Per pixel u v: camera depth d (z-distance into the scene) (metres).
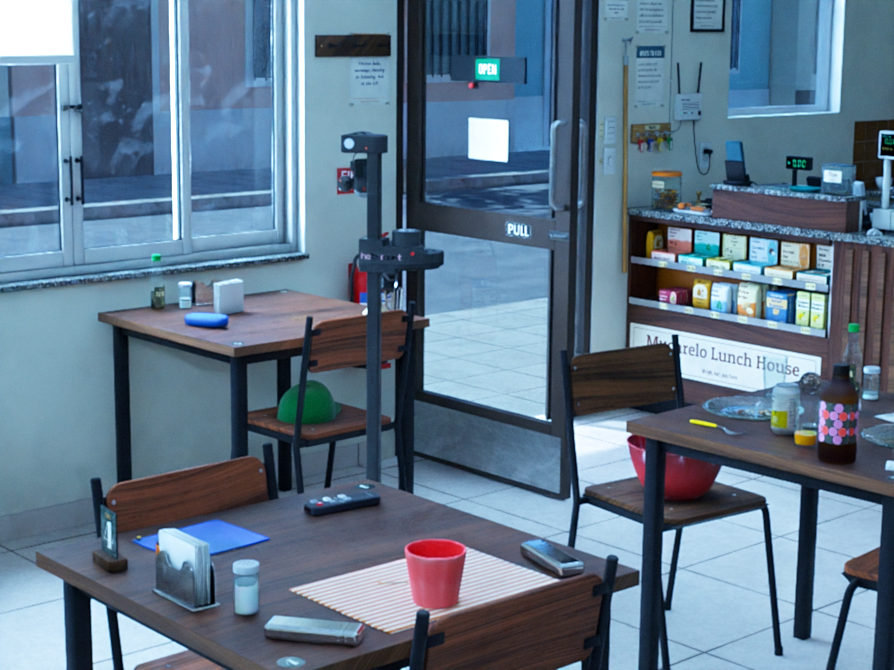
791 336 6.906
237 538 3.212
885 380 6.590
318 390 5.425
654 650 4.297
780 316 6.956
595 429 7.238
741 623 4.913
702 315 7.241
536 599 2.736
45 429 5.655
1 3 5.282
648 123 7.500
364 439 6.627
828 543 5.678
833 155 8.487
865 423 4.203
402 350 5.418
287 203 6.289
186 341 5.281
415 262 4.841
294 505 3.447
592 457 6.773
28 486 5.642
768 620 4.940
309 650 2.655
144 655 4.618
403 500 3.491
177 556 2.860
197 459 6.097
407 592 2.923
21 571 5.305
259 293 6.094
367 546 3.184
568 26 5.843
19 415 5.581
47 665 4.537
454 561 2.818
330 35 6.210
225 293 5.630
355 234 6.449
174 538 2.861
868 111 8.641
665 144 7.598
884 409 4.358
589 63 7.210
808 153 8.341
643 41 7.401
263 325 5.460
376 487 3.586
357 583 2.967
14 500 5.613
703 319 7.244
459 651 2.648
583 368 4.669
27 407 5.597
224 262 6.024
